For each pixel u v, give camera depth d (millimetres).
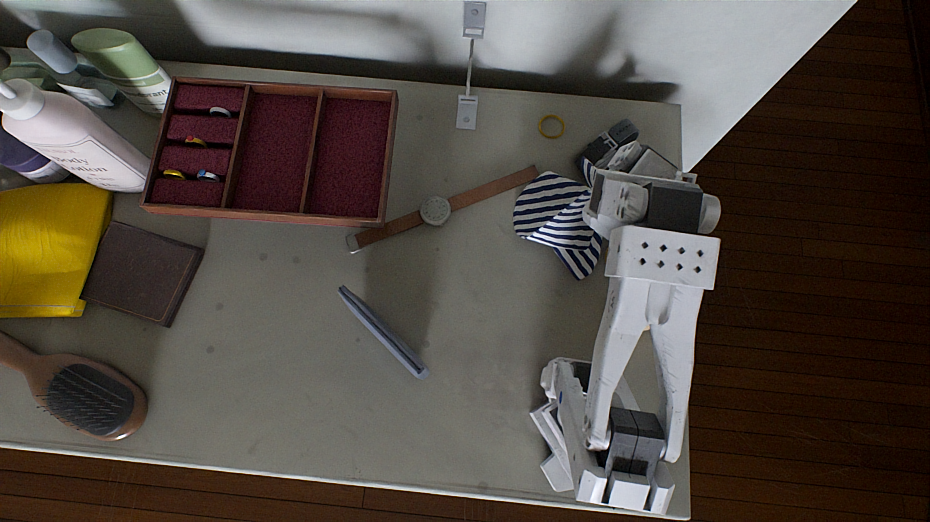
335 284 562
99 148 500
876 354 1394
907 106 1601
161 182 502
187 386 532
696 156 797
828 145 1565
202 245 574
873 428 1342
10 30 663
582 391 397
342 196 511
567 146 607
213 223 581
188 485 1305
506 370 537
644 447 282
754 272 1456
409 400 529
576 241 547
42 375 518
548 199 583
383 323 478
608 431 286
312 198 511
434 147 607
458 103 621
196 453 515
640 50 584
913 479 1308
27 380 518
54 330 548
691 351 283
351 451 515
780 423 1345
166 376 535
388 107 538
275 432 520
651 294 285
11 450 1328
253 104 539
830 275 1454
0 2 613
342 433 520
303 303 556
